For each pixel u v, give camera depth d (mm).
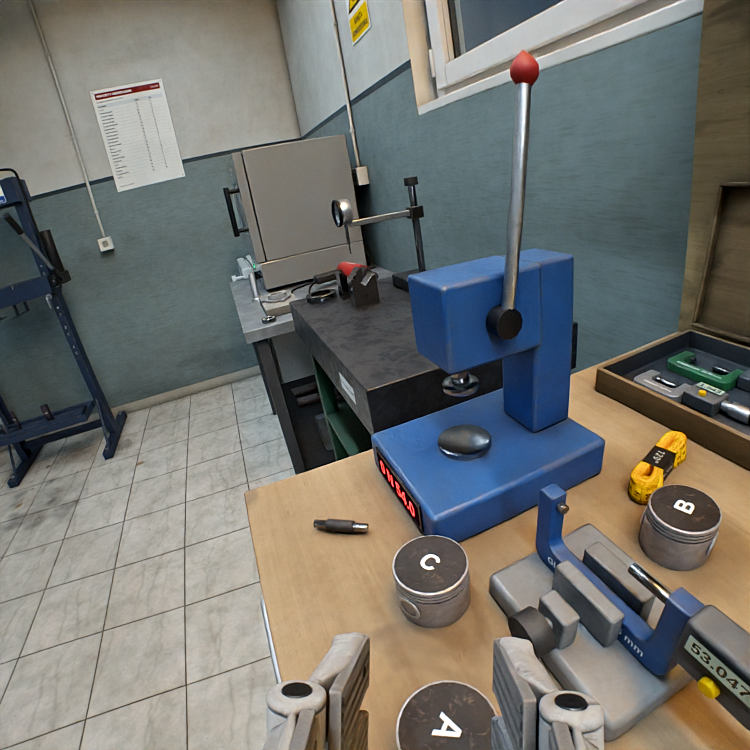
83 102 2074
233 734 916
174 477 2022
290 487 432
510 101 845
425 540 291
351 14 1383
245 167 1552
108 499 1914
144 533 1665
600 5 623
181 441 2340
